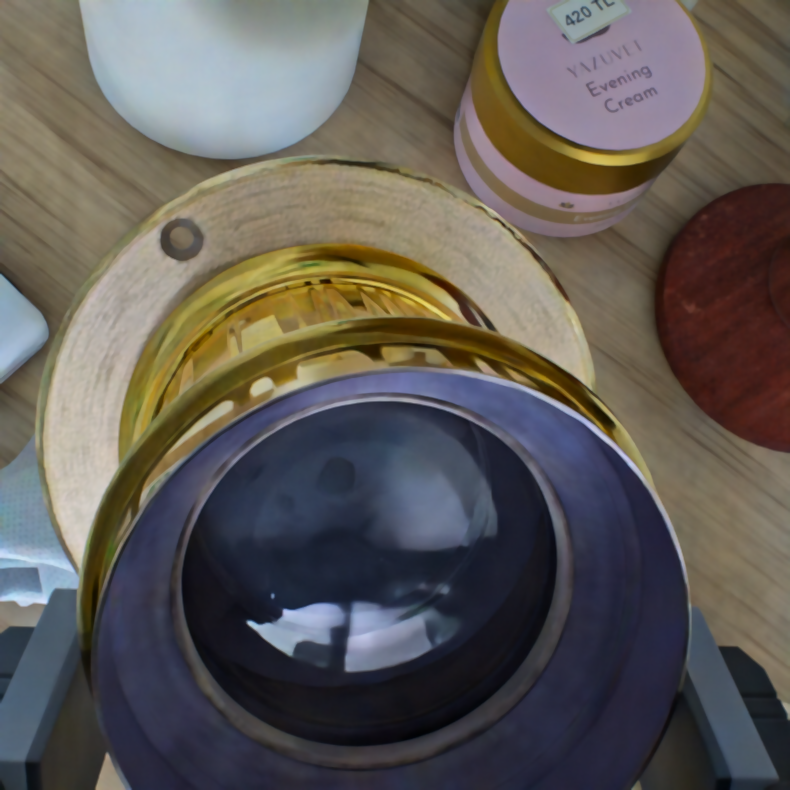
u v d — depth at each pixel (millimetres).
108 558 130
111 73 300
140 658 144
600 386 317
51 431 199
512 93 285
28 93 318
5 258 304
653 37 295
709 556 308
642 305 325
